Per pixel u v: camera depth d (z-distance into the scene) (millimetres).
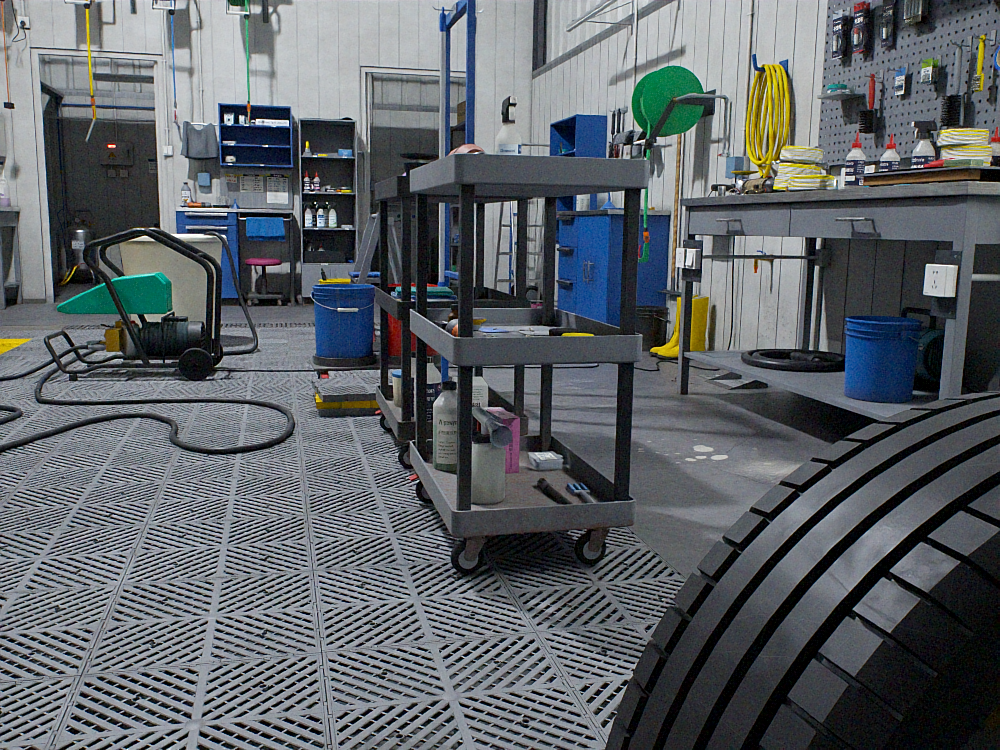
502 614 1817
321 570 2018
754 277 4914
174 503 2487
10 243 8151
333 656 1618
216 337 4717
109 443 3136
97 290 4366
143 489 2619
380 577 1984
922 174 2639
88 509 2418
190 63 8277
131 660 1592
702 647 526
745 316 5018
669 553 2158
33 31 7934
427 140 11786
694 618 548
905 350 2992
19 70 7955
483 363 1881
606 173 1880
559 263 6899
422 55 8751
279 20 8396
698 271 4005
